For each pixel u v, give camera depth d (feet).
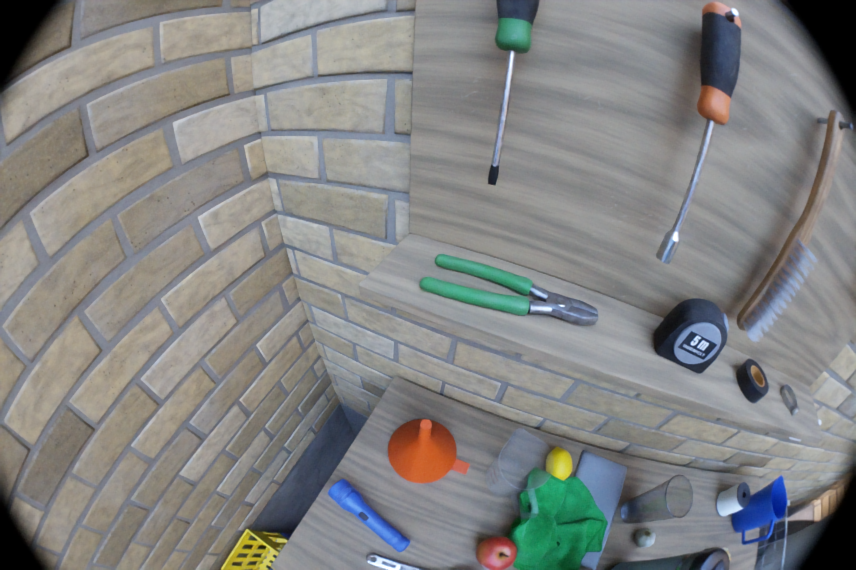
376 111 0.939
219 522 1.512
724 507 0.875
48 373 0.403
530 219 0.888
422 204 1.035
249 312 1.619
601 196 0.727
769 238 0.435
